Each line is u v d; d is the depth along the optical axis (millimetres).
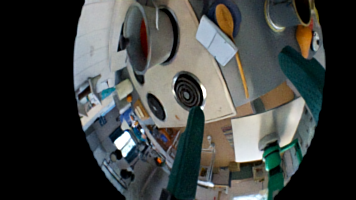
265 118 322
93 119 607
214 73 303
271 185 106
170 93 421
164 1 287
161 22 230
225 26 217
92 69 245
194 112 78
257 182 1123
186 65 335
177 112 450
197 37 269
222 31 211
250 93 270
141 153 1690
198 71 324
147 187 2172
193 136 62
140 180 2212
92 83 270
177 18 291
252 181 1292
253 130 366
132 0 205
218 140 1720
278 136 291
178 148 55
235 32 224
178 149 54
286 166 712
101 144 1356
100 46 239
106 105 927
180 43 316
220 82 305
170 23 276
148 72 446
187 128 66
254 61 237
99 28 177
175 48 331
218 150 1864
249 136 387
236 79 276
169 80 395
